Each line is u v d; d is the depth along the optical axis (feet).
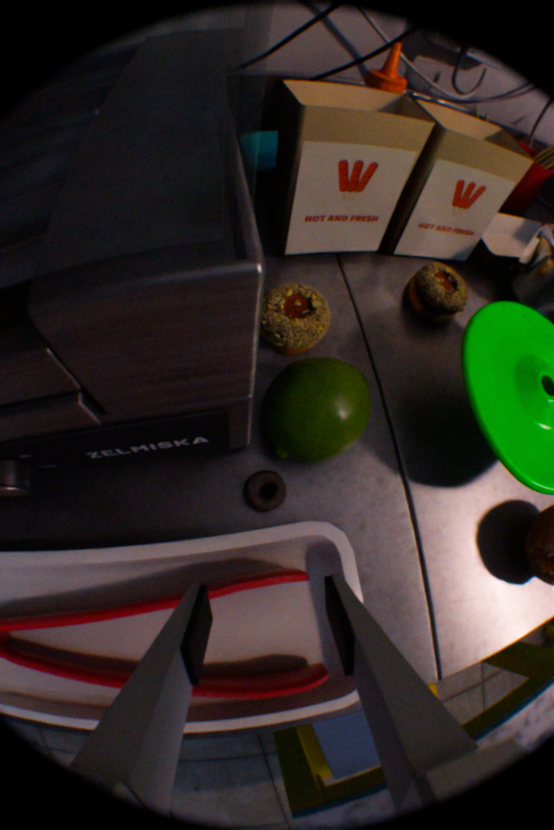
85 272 0.261
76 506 0.735
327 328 0.874
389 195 0.824
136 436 0.563
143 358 0.364
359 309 0.989
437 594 0.759
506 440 0.660
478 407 0.666
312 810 0.703
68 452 0.570
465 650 0.712
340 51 0.872
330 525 0.723
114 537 0.727
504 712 0.908
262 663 0.671
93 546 0.712
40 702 0.523
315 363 0.715
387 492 0.830
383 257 1.073
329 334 0.950
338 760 1.883
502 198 0.802
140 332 0.319
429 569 0.778
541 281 0.892
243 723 0.559
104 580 0.689
